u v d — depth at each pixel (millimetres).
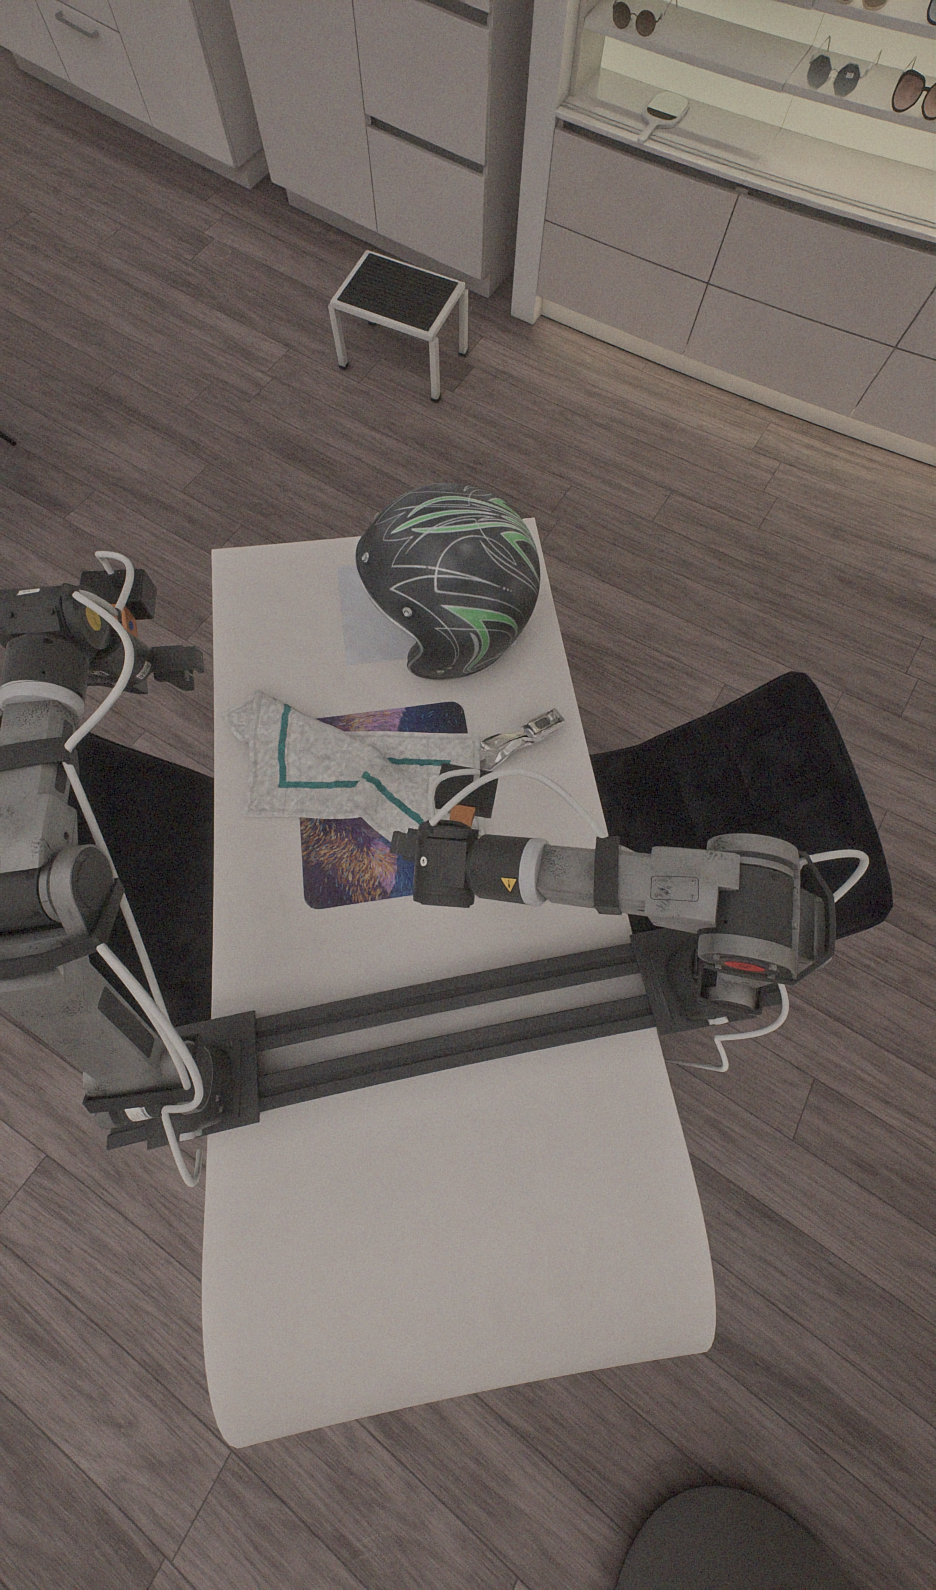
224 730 1003
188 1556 1242
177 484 2167
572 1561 1240
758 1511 1200
